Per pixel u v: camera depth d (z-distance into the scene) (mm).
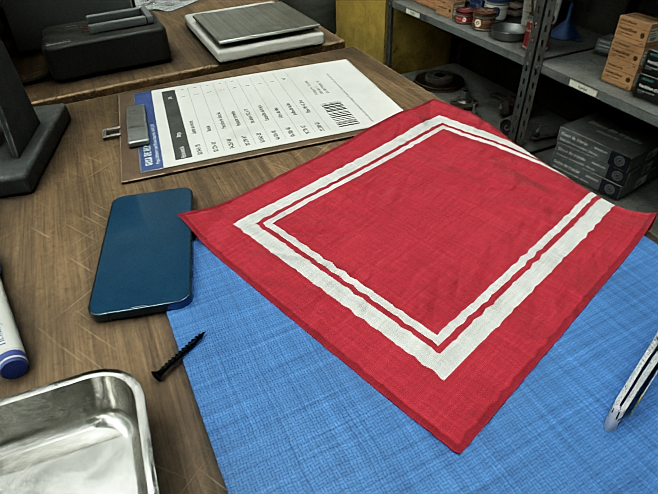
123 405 274
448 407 275
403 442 261
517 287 345
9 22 752
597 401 275
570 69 1657
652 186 1803
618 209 414
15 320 340
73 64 672
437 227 400
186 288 347
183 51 767
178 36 829
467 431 262
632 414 268
